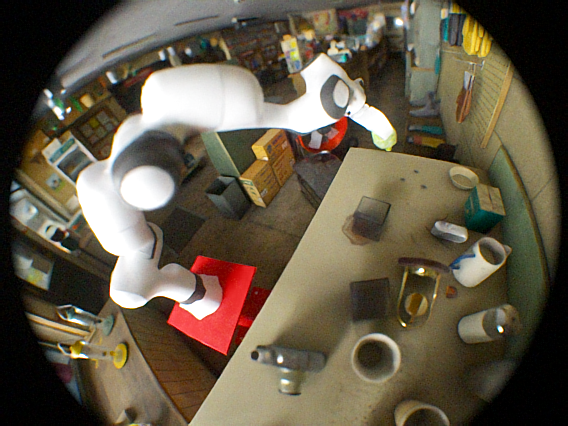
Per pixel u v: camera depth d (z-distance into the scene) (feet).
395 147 6.576
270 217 6.132
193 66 0.625
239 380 1.075
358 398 0.824
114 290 0.995
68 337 2.400
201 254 6.015
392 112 8.536
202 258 2.601
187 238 6.755
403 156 2.014
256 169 5.720
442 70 3.538
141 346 2.534
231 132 4.982
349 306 1.226
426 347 0.874
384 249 1.407
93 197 0.652
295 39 12.051
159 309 5.035
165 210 8.809
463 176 1.537
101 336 2.672
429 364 0.803
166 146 0.650
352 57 7.244
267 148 5.721
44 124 6.025
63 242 4.579
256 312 2.896
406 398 0.728
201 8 7.257
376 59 12.803
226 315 1.940
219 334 1.810
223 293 2.136
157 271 1.352
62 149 6.666
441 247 1.236
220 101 0.710
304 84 7.422
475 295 0.922
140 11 4.362
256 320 1.354
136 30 5.750
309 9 17.130
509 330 0.474
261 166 5.745
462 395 0.599
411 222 1.467
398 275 1.241
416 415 0.632
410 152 3.584
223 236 6.236
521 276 0.711
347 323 1.155
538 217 0.678
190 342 4.084
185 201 8.629
